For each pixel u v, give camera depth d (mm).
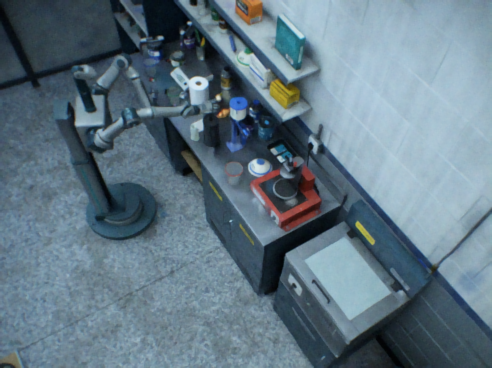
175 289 3276
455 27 1541
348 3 1924
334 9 2016
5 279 3179
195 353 3047
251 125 2892
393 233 2435
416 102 1854
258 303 3288
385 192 2326
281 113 2487
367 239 2503
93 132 2570
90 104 2554
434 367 2730
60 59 4180
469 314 2199
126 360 2974
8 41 3790
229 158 2837
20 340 2969
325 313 2351
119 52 4458
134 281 3275
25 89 4161
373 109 2104
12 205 3500
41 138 3878
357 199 2589
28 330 3009
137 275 3302
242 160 2840
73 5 3872
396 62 1845
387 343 3121
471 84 1590
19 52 3888
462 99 1652
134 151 3912
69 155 3814
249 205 2663
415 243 2308
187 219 3603
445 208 2003
